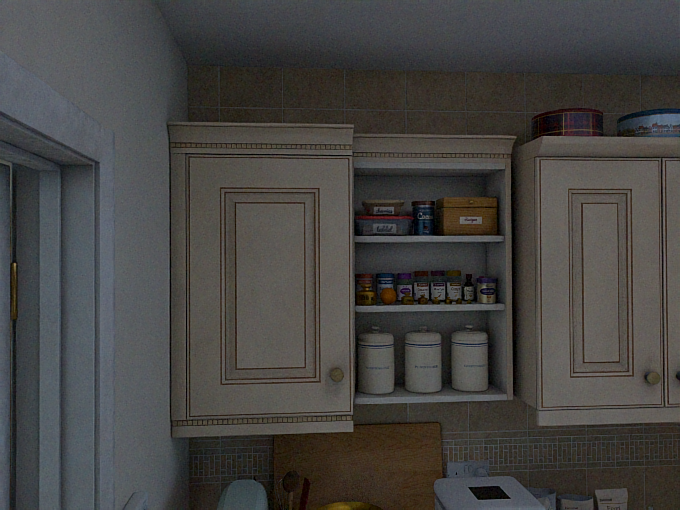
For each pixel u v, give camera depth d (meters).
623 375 1.740
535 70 2.042
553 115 1.827
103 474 0.997
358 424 1.997
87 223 0.986
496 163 1.843
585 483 2.071
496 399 1.837
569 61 1.951
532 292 1.755
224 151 1.650
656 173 1.753
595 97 2.086
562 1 1.493
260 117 1.980
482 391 1.881
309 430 1.676
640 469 2.089
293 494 1.931
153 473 1.429
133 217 1.247
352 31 1.678
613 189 1.741
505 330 1.851
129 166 1.217
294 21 1.605
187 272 1.640
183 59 1.885
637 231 1.746
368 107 2.013
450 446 2.029
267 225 1.660
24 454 0.974
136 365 1.267
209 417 1.642
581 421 1.730
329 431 1.682
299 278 1.666
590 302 1.732
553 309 1.721
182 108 1.859
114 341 1.043
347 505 1.914
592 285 1.733
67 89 0.872
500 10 1.543
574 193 1.736
